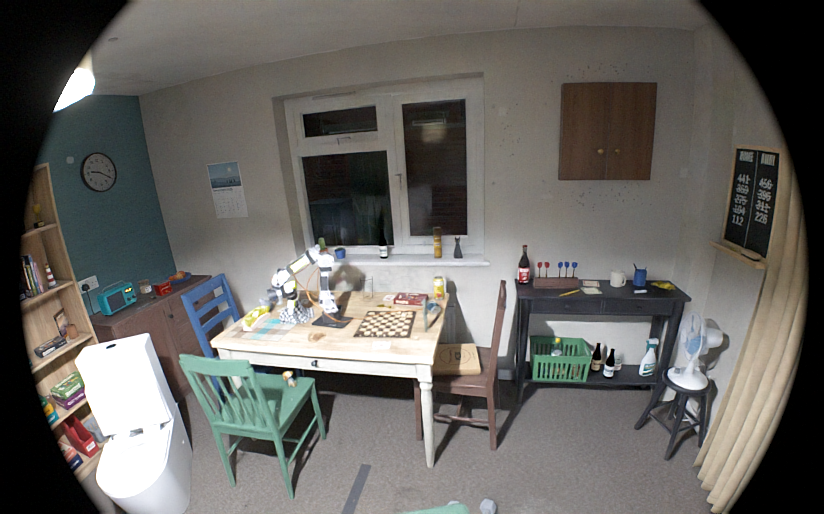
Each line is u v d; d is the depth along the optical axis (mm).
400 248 2545
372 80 2047
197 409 2386
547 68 1839
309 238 2668
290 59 2092
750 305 1488
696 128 1729
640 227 2023
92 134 2044
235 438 2114
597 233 2090
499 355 2516
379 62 2003
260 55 1969
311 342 1759
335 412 2330
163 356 2315
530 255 2222
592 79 1809
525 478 1741
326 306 1889
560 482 1693
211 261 2755
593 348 2351
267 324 1983
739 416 1307
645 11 1448
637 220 2013
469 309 2438
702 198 1721
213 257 2737
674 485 1559
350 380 2666
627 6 1417
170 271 2802
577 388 2393
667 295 1868
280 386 1907
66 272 1746
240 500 1679
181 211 2652
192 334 2582
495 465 1841
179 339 2455
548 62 1827
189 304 2021
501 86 1921
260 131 2296
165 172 2561
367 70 2032
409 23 1688
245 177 2436
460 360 1980
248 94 2222
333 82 2094
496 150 2048
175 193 2606
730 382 1432
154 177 2598
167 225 2729
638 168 1851
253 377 1425
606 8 1471
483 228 2373
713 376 1772
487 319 2437
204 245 2715
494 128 2008
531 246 2201
